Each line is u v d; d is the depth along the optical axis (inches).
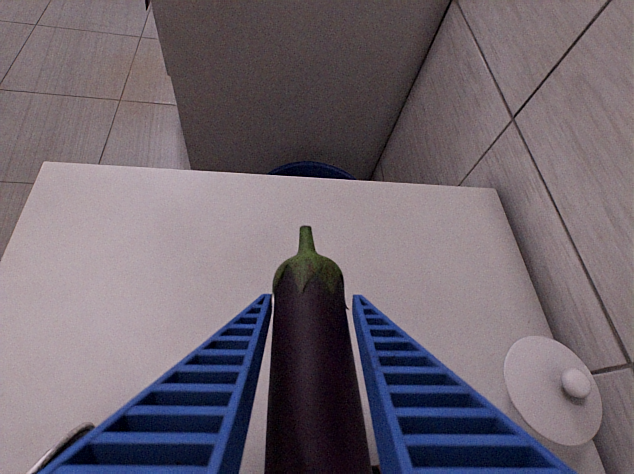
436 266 15.12
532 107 16.33
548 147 15.35
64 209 13.71
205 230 14.23
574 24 14.24
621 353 12.04
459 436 3.11
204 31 24.58
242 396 3.67
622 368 12.05
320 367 5.09
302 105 30.53
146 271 12.99
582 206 13.65
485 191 17.85
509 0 18.08
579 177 13.82
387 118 32.30
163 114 56.64
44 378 10.80
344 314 5.78
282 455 4.75
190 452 3.04
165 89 59.54
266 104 30.23
